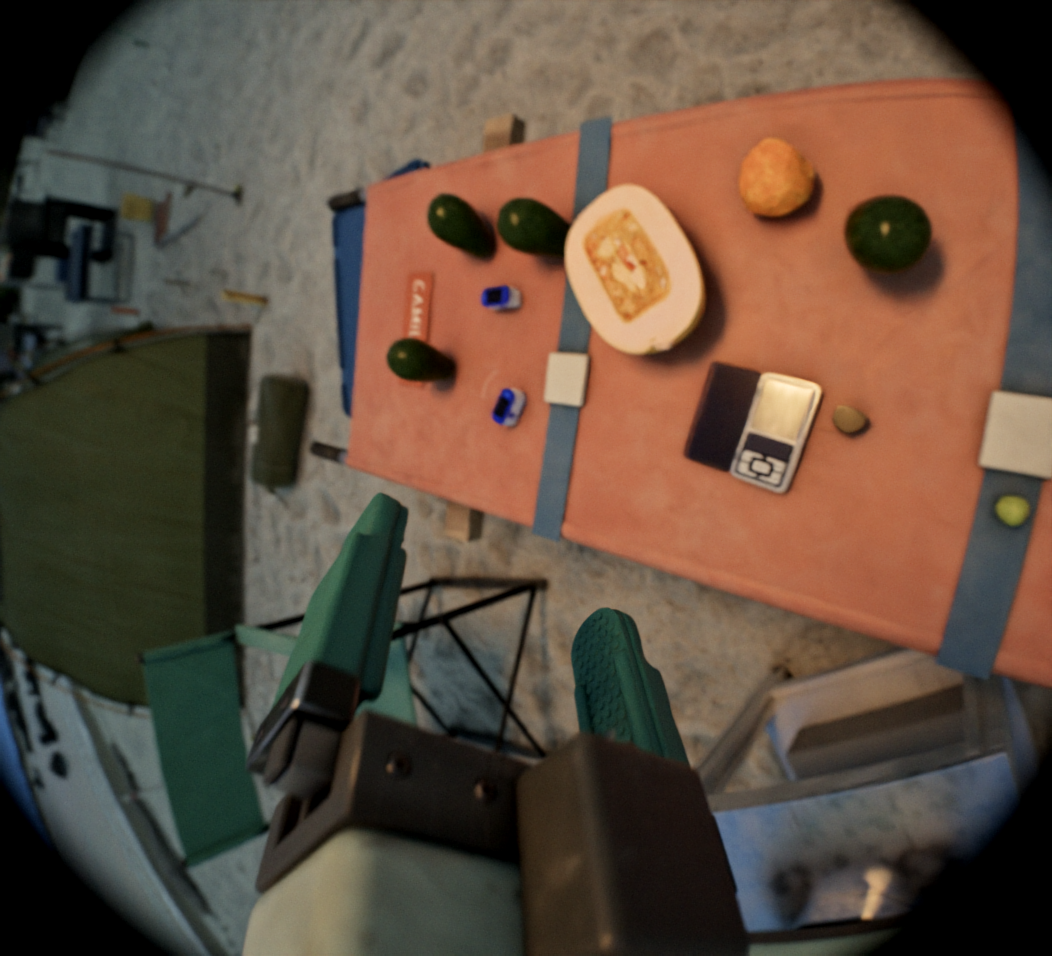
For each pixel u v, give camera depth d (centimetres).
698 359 61.7
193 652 116.4
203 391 243.5
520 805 9.3
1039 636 40.9
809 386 52.6
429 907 7.2
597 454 70.7
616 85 122.7
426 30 165.3
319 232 210.0
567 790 8.5
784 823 53.1
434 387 91.1
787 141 53.0
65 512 225.4
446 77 160.0
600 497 70.5
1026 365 41.4
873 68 87.4
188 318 311.6
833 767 77.3
